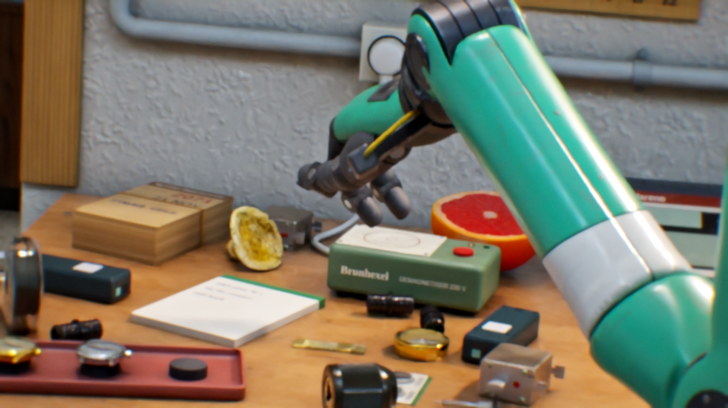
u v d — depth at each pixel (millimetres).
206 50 2002
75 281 1700
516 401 1525
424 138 1462
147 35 1981
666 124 1966
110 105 2028
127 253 1824
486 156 1302
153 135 2030
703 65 1948
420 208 2017
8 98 5102
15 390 1470
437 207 1866
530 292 1816
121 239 1825
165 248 1827
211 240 1903
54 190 2058
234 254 1843
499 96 1299
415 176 2009
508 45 1321
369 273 1743
